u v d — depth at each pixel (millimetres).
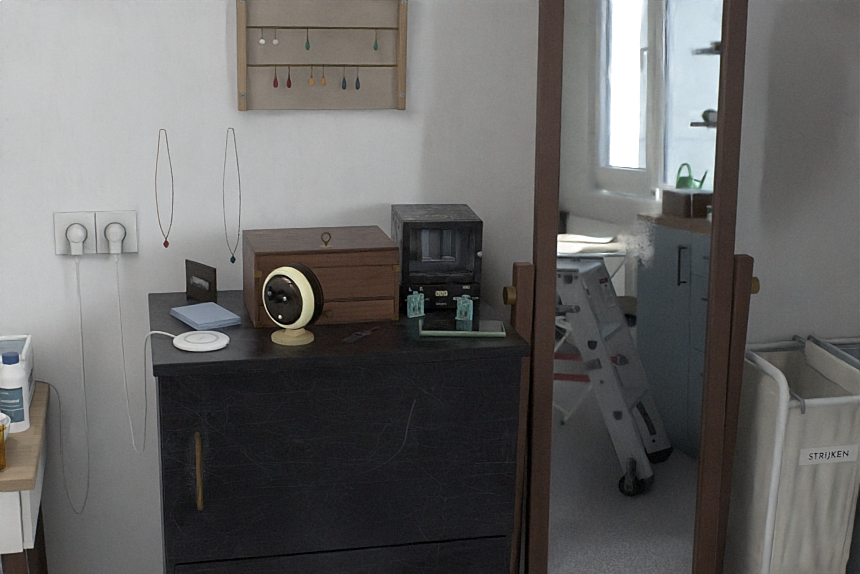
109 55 2246
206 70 2294
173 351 2032
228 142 2339
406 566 2186
